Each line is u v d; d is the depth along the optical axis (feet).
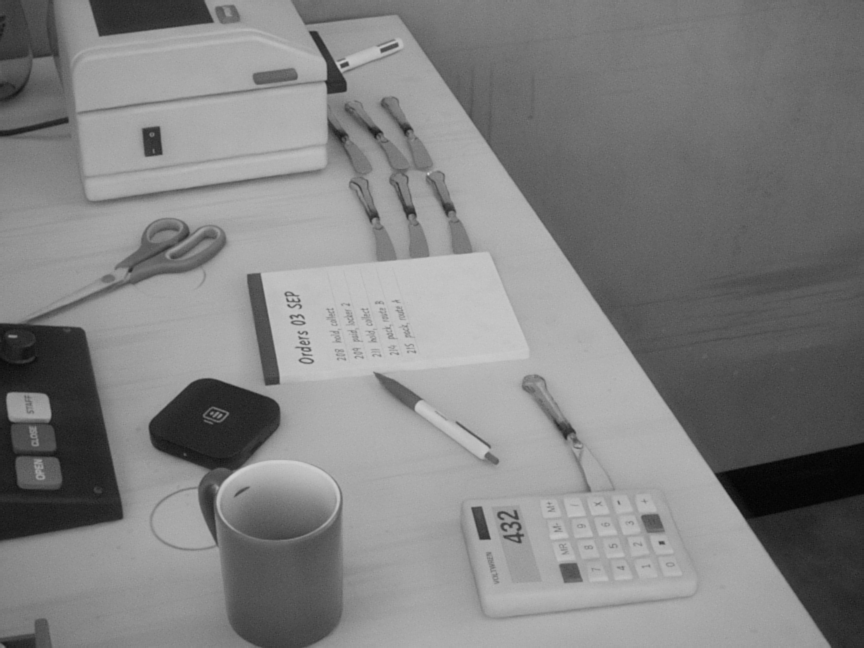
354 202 4.828
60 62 5.123
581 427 3.942
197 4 4.822
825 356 7.741
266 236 4.661
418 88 5.471
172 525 3.623
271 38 4.688
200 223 4.717
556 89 6.463
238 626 3.306
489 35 6.237
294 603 3.220
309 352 4.141
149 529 3.611
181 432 3.818
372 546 3.577
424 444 3.879
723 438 7.835
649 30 6.440
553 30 6.309
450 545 3.584
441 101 5.391
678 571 3.449
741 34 6.581
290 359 4.114
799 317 7.547
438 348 4.163
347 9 5.997
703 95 6.691
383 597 3.444
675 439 3.907
